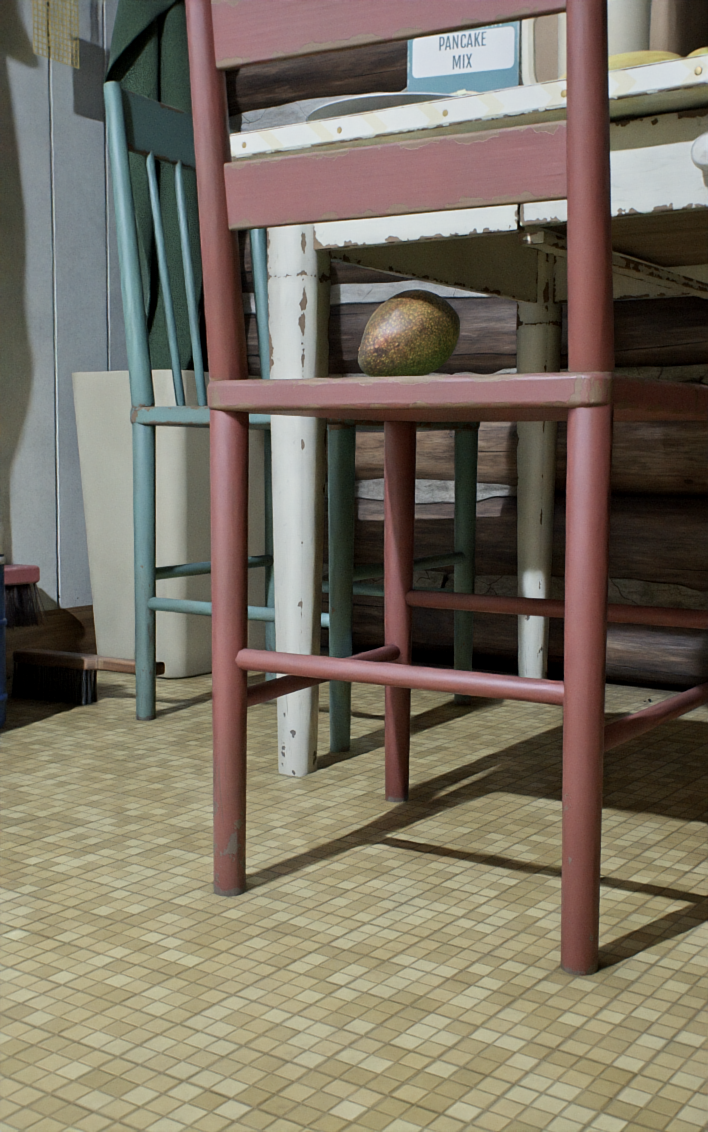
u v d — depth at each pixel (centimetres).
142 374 191.8
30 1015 94.5
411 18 101.5
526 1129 79.3
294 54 107.2
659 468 220.0
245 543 117.6
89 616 248.3
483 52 176.0
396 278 249.1
